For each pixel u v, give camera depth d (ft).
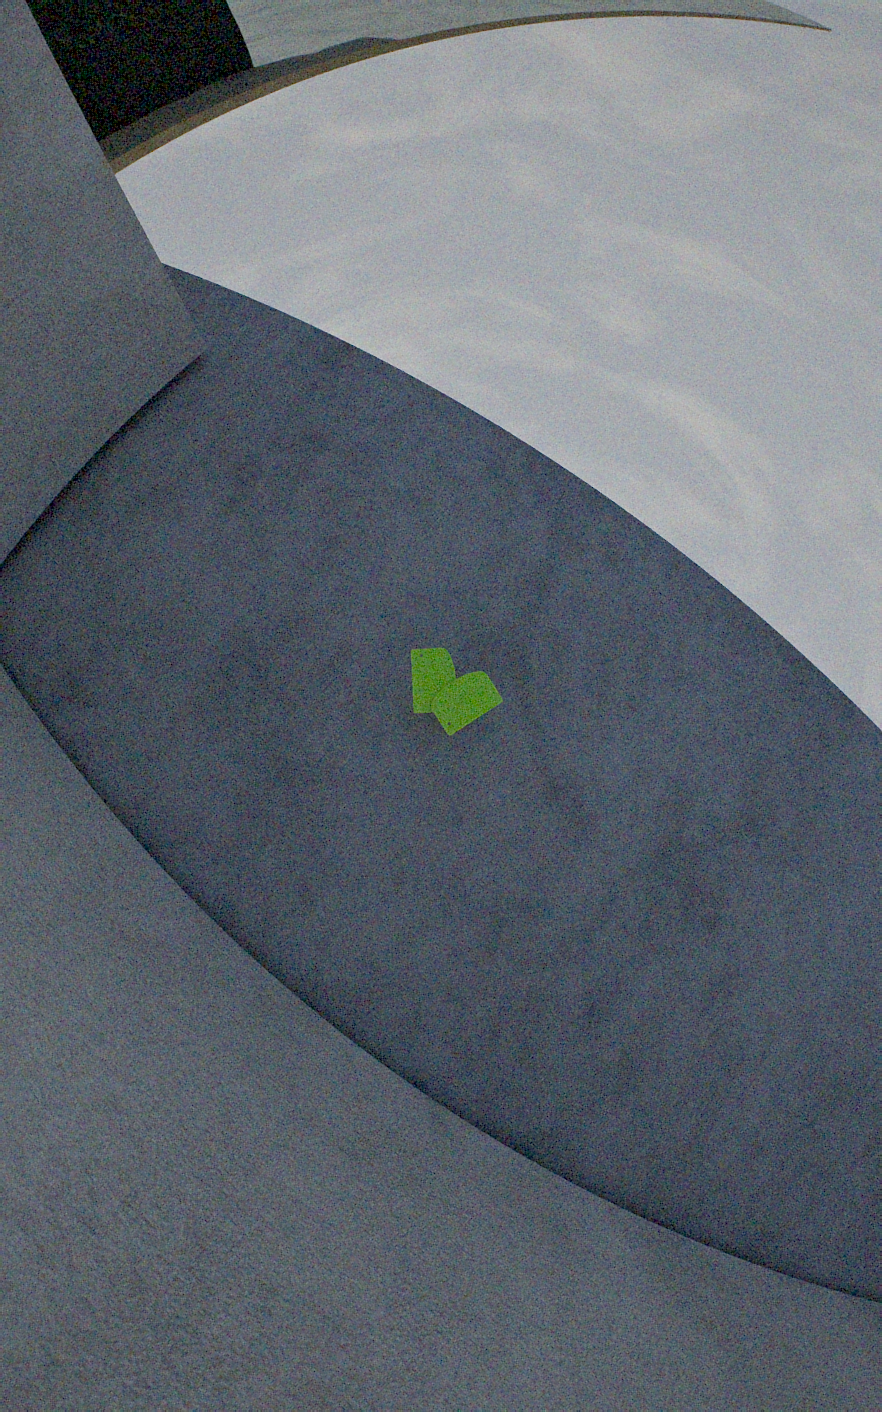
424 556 3.394
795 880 2.979
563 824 3.050
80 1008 1.466
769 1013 2.788
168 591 3.324
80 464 3.385
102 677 3.187
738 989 2.829
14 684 3.031
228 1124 1.495
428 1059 2.735
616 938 2.908
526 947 2.894
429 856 3.000
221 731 3.129
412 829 3.031
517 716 3.182
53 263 2.056
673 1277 1.825
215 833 2.995
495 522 3.457
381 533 3.426
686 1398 0.944
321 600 3.319
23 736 2.651
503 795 3.081
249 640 3.256
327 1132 1.802
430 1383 0.816
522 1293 1.380
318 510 3.461
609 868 2.997
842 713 3.224
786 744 3.171
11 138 1.247
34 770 2.487
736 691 3.241
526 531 3.447
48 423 2.874
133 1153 1.099
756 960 2.869
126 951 1.952
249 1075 1.829
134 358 3.142
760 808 3.080
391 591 3.338
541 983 2.847
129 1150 1.099
